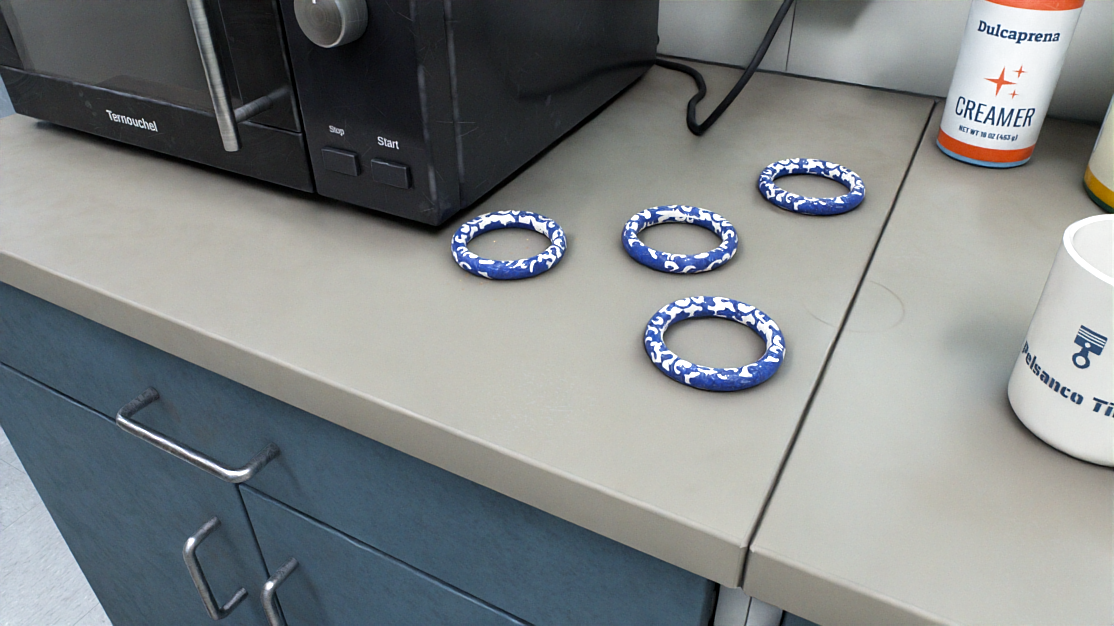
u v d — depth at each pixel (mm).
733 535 355
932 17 745
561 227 581
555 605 498
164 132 650
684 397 430
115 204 625
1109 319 344
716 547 360
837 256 543
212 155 634
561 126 674
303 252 559
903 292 506
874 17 770
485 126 570
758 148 687
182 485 693
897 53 776
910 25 758
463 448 415
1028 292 504
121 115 667
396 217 598
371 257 552
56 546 1481
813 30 803
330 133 557
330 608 674
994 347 459
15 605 1377
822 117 741
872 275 523
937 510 363
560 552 466
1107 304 343
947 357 453
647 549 385
